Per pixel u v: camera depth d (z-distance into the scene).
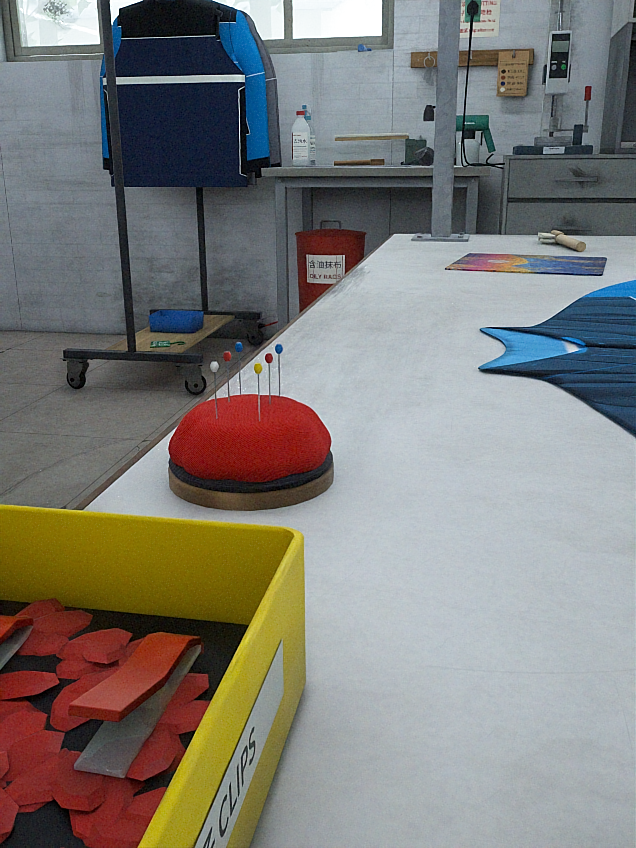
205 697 0.208
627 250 1.316
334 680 0.247
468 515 0.359
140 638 0.233
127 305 3.019
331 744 0.221
